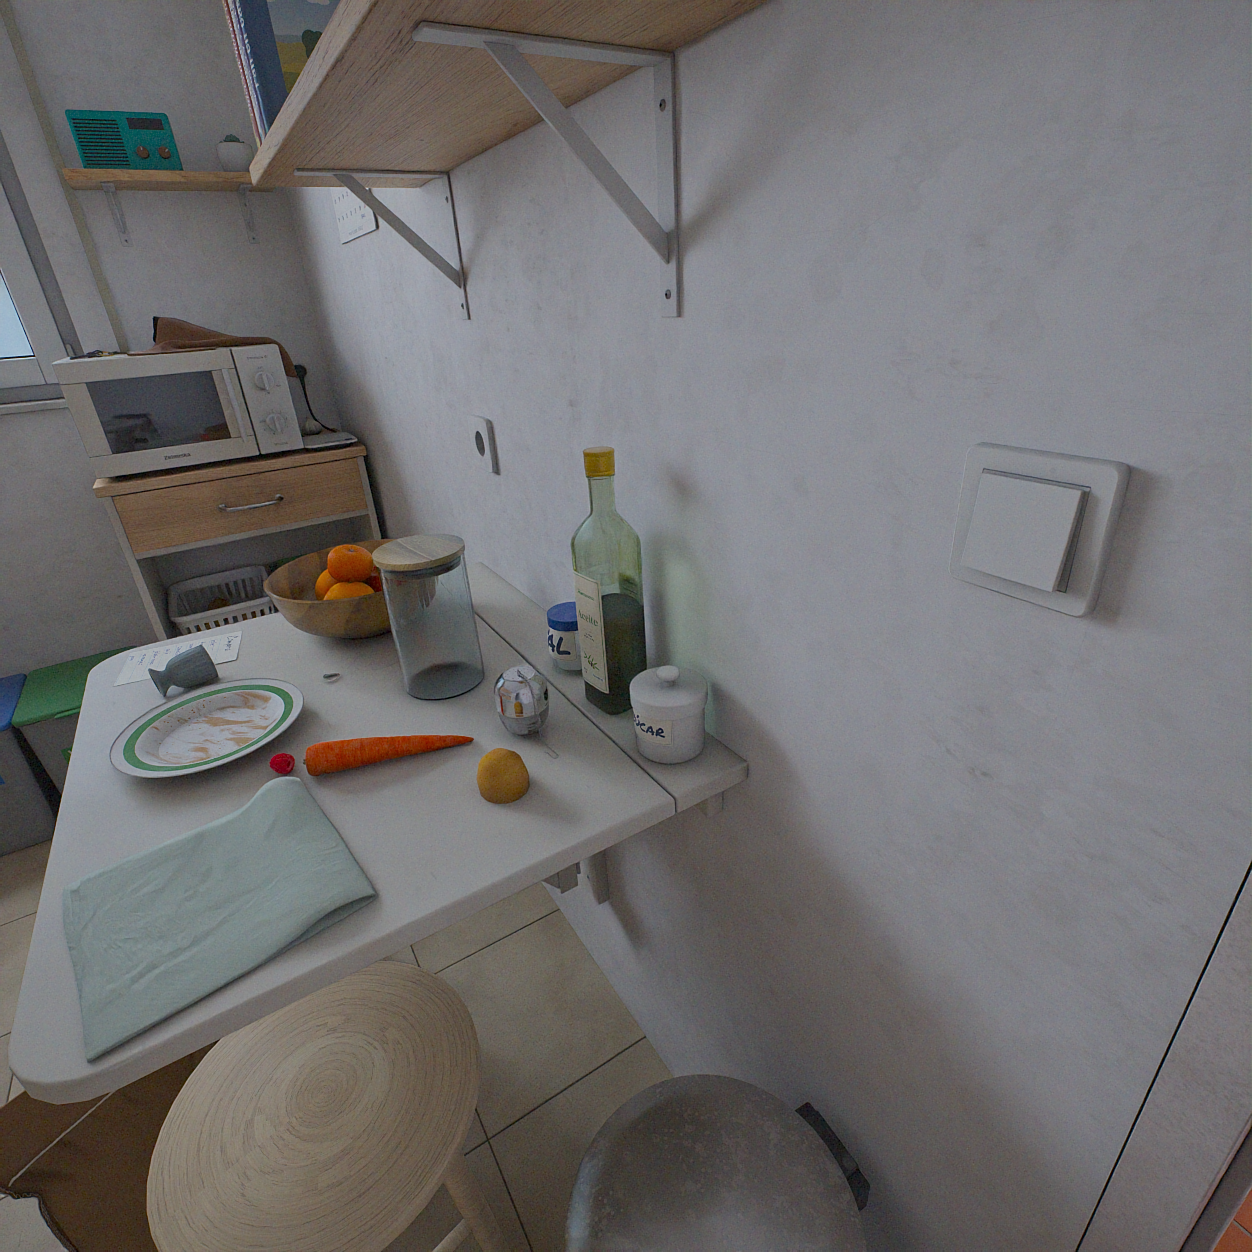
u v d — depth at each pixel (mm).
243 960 504
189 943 520
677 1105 715
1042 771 414
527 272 799
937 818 495
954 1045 544
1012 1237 548
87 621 1937
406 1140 665
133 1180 843
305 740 765
